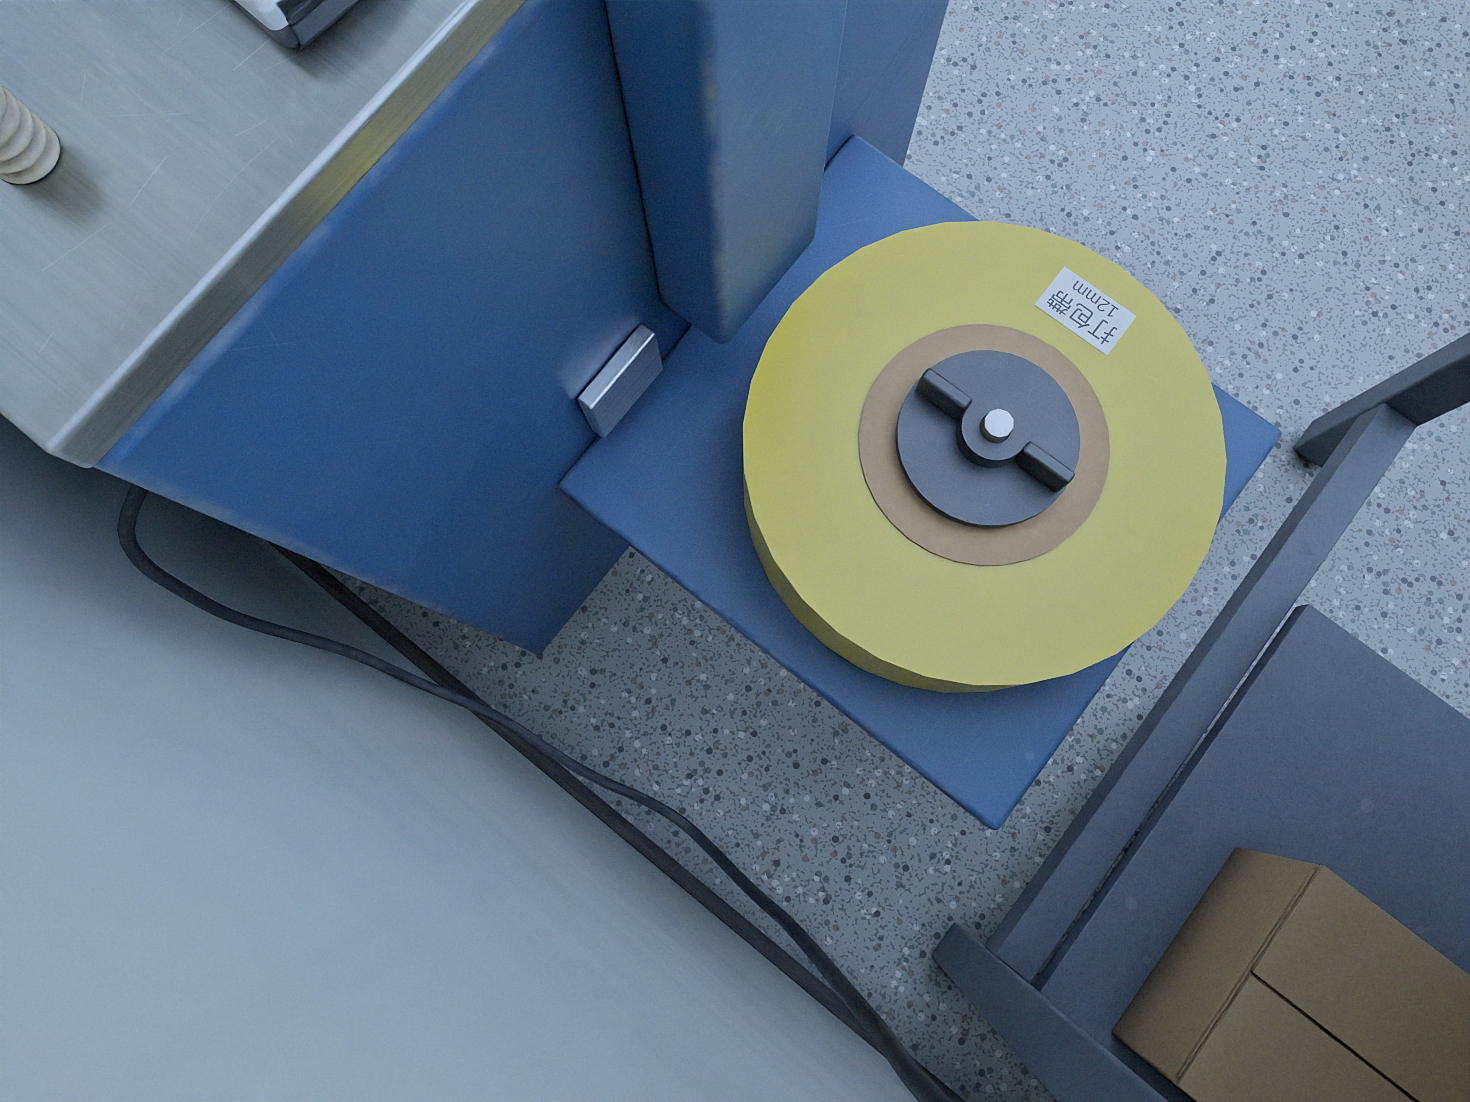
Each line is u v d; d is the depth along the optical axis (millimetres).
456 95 334
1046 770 1044
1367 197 1160
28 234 298
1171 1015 758
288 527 421
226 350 319
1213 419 586
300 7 294
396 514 500
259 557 910
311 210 310
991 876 1025
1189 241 1153
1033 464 553
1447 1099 690
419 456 480
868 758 1049
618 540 929
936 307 601
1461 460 1101
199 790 384
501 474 582
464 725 896
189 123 304
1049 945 852
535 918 542
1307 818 850
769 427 588
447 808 612
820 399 591
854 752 1050
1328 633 879
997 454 554
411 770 631
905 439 572
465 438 510
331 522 449
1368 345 1127
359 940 368
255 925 324
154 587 584
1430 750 859
